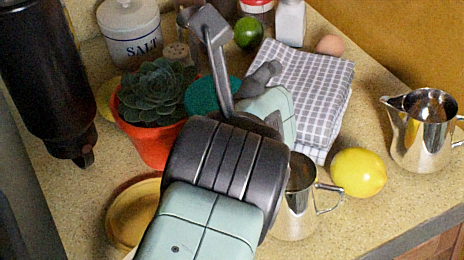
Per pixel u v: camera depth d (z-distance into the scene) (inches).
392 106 28.08
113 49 36.64
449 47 31.33
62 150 29.52
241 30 36.62
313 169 26.40
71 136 28.58
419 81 34.67
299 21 36.56
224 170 14.00
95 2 38.93
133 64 37.06
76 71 27.04
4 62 25.27
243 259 12.09
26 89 26.16
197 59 35.24
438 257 35.31
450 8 30.21
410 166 29.24
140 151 30.48
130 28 35.05
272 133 17.11
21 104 27.06
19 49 24.64
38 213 49.25
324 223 28.15
